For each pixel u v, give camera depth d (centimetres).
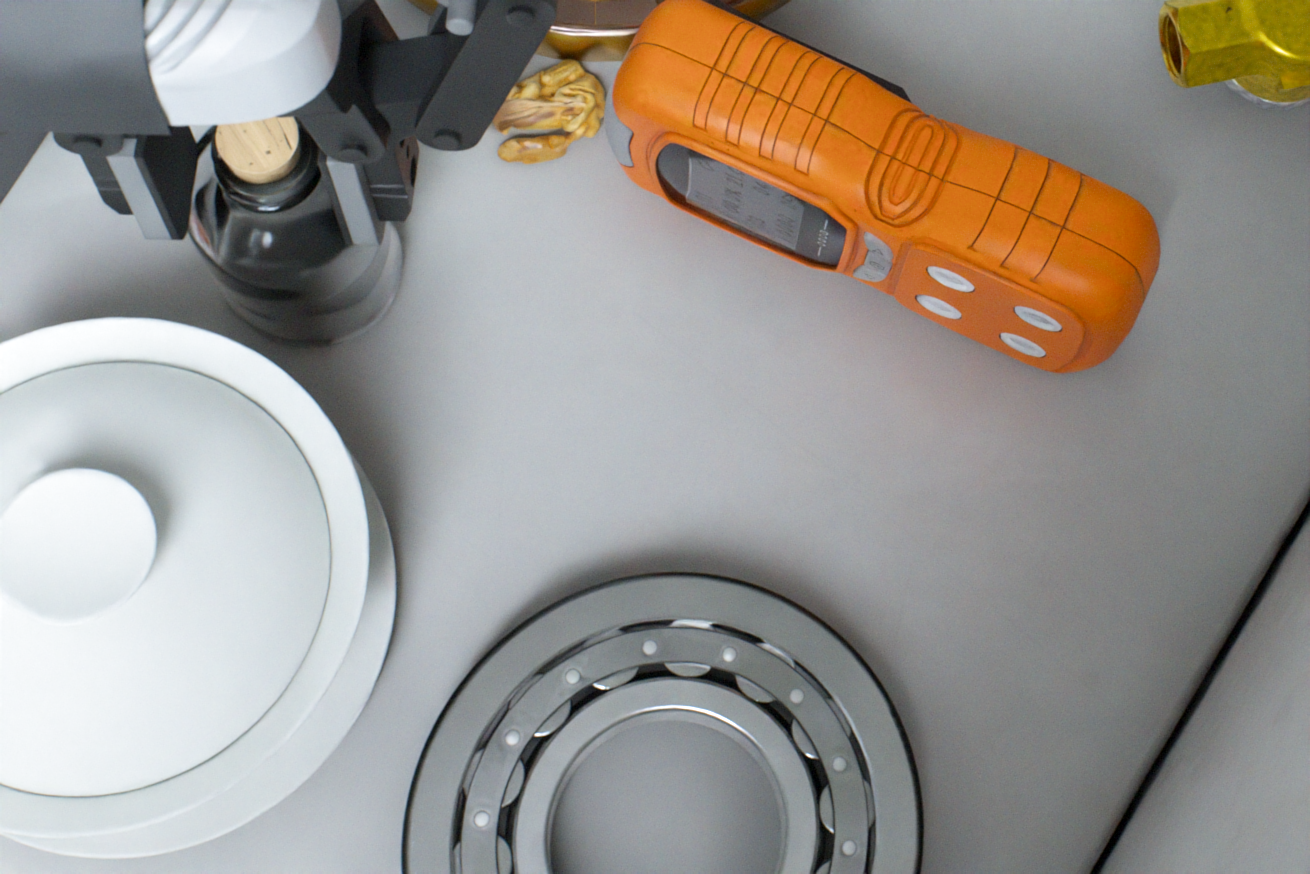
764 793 58.9
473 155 62.5
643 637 57.7
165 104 36.3
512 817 58.1
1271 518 62.5
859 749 59.1
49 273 60.2
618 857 58.1
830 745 57.6
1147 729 60.6
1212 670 62.6
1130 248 57.2
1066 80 65.2
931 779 59.6
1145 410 62.9
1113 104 65.2
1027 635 60.8
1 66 35.4
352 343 60.7
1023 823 59.5
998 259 56.7
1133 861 56.0
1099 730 60.4
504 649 57.0
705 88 56.7
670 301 62.0
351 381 60.4
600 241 62.2
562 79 62.8
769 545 60.6
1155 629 61.3
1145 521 62.1
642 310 61.9
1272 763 47.2
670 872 58.2
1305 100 65.6
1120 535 61.9
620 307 61.8
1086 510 61.9
